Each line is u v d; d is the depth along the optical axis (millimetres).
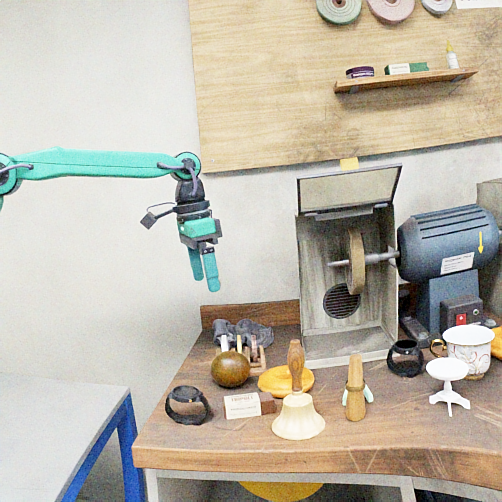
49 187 1259
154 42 1263
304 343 910
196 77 1206
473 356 575
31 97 1308
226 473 541
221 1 1224
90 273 1204
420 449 463
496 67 1069
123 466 806
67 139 1268
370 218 976
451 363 549
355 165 744
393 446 469
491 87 1065
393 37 1132
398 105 1108
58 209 1245
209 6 1228
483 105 1064
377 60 1132
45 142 1279
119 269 1192
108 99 1263
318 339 923
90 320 1185
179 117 1222
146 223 809
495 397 540
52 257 1229
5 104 1322
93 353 1170
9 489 528
